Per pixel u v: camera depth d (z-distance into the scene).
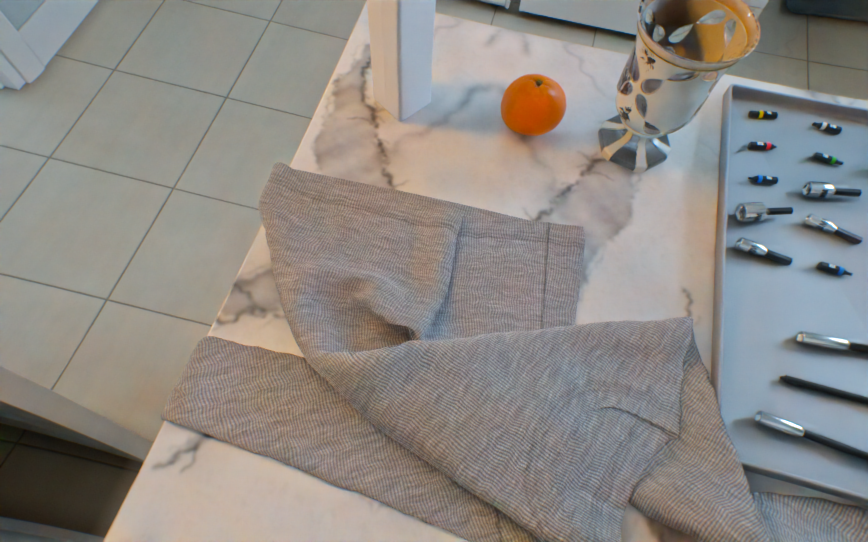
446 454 0.403
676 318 0.465
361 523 0.398
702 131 0.579
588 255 0.506
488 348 0.434
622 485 0.412
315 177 0.527
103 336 1.376
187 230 1.518
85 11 1.841
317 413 0.427
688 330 0.459
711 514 0.381
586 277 0.496
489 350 0.433
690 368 0.458
